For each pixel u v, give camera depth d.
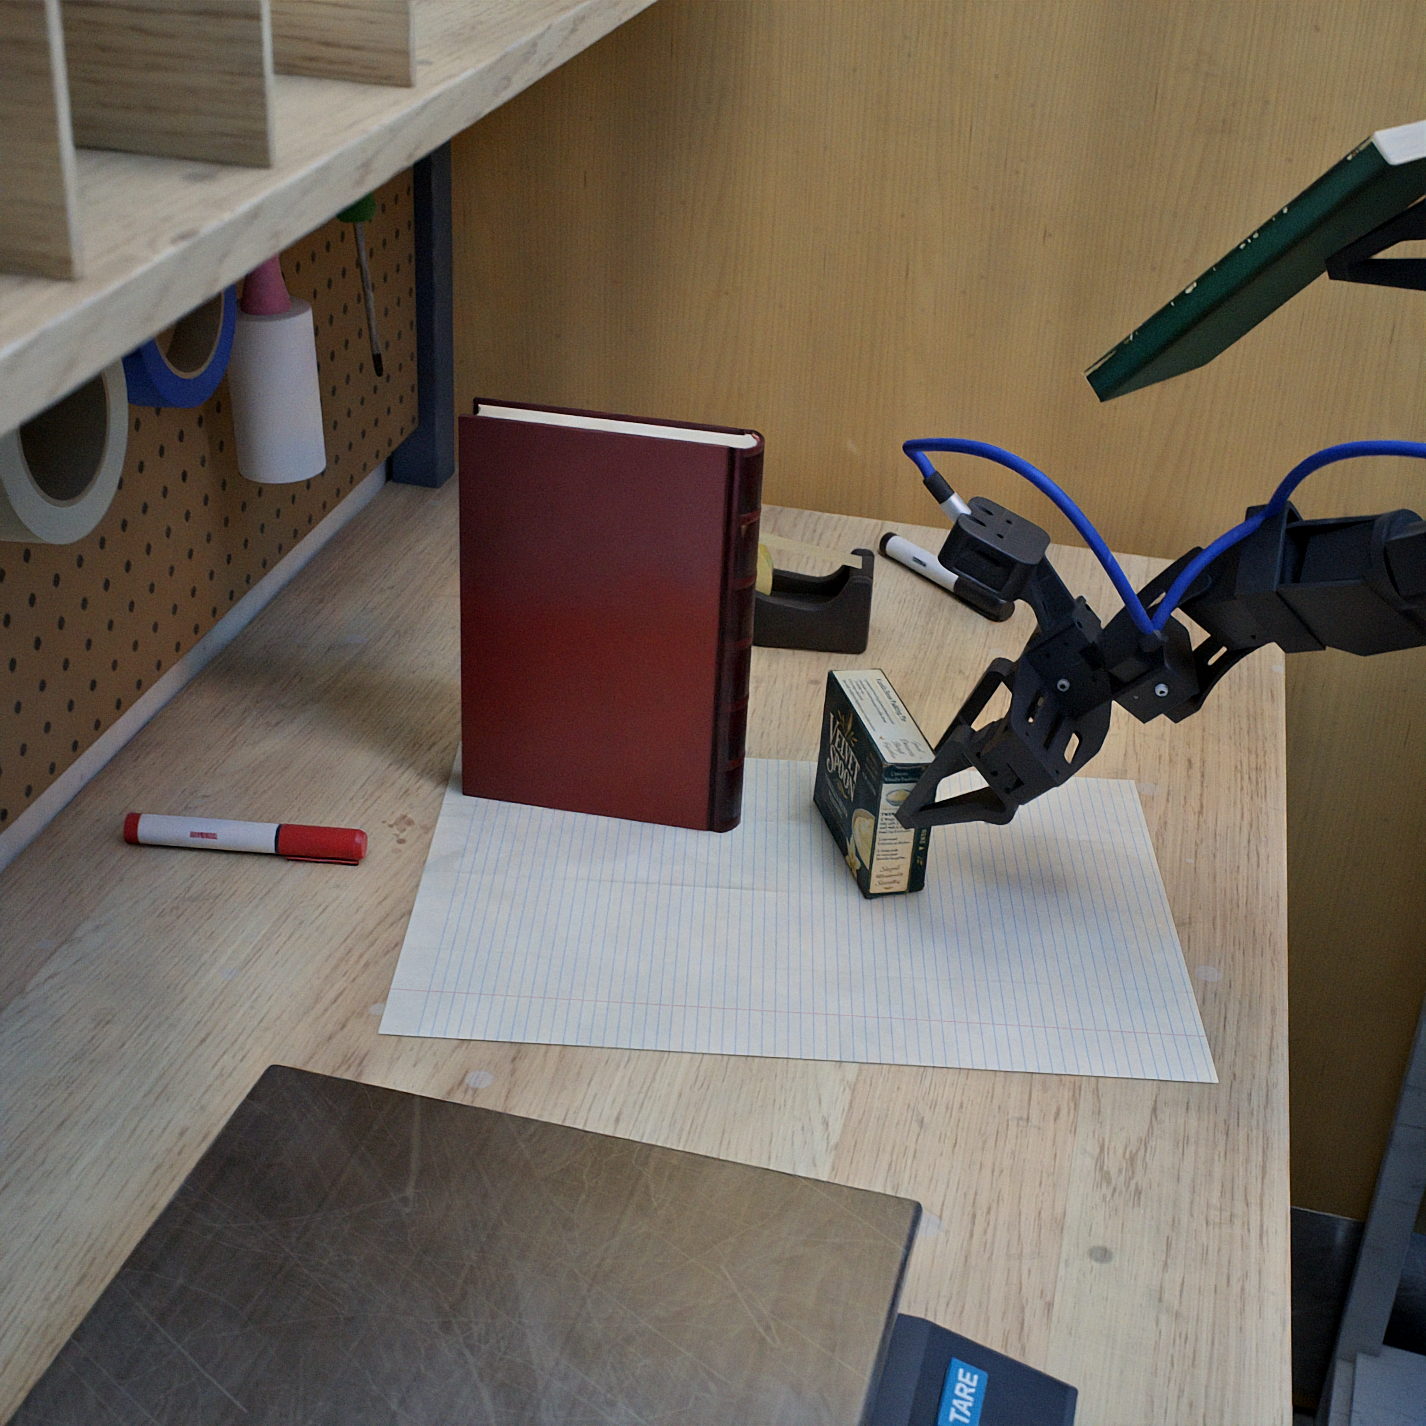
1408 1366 1.880
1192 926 1.172
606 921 1.146
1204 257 1.545
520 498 1.154
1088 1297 0.915
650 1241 0.858
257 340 1.215
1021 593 1.077
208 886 1.158
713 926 1.147
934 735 1.349
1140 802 1.288
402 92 0.791
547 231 1.670
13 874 1.159
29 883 1.152
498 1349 0.802
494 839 1.213
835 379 1.664
